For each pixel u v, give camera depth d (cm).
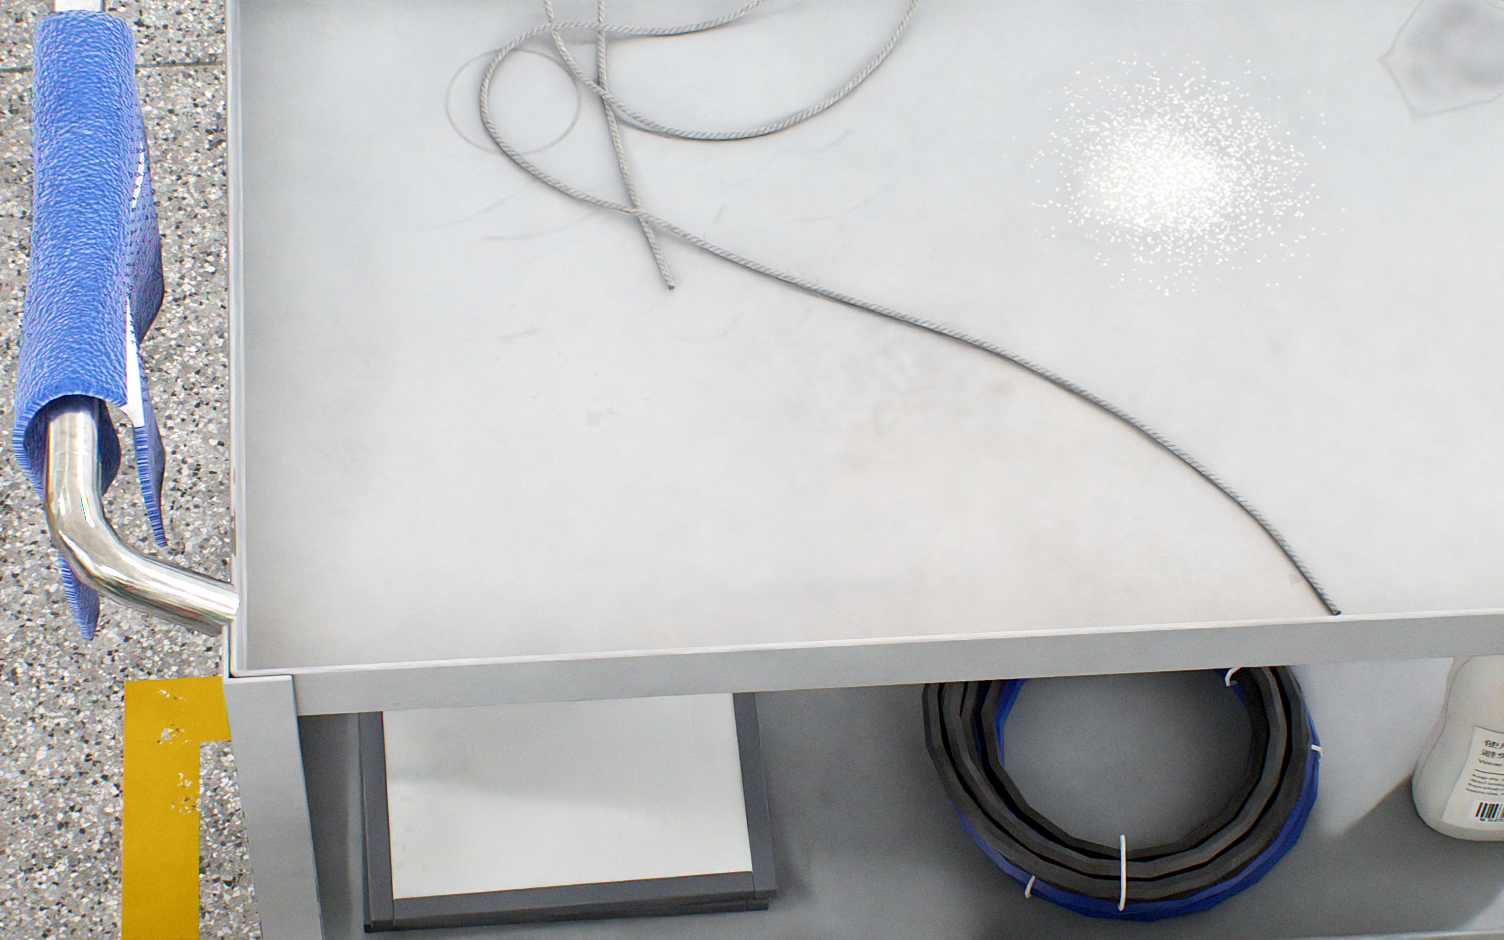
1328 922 209.3
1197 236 193.3
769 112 196.6
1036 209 193.9
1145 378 188.7
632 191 193.3
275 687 174.8
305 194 193.0
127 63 185.3
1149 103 197.7
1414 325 190.9
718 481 184.8
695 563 182.4
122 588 172.8
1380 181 195.5
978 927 208.5
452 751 211.0
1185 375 188.9
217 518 279.5
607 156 194.8
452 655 179.3
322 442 185.3
